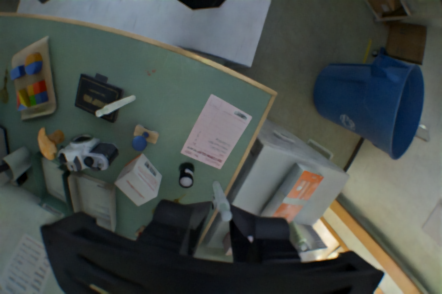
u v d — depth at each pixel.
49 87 0.207
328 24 1.057
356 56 1.226
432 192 0.666
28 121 0.212
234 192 0.456
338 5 0.996
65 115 0.250
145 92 0.288
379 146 0.741
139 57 0.260
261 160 0.408
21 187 0.250
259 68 1.098
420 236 0.619
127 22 0.360
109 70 0.252
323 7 0.989
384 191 1.165
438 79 0.717
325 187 0.526
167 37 0.413
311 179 0.419
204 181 0.394
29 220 0.205
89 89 0.238
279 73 1.143
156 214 0.069
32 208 0.242
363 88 0.757
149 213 0.397
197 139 0.349
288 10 0.964
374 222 1.137
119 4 0.326
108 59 0.243
